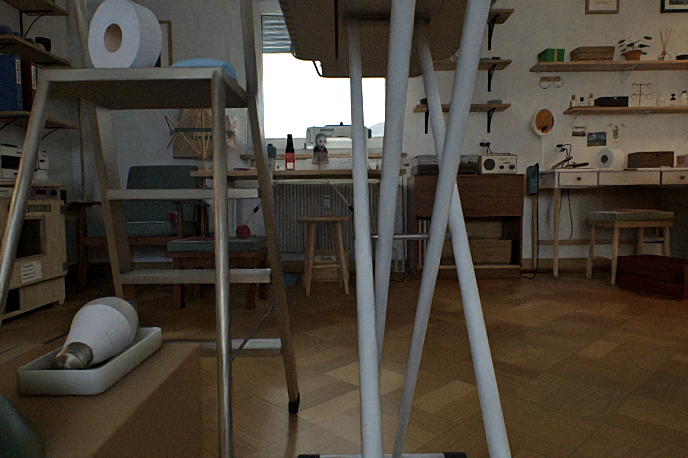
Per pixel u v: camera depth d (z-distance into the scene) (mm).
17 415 303
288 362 1220
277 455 1056
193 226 3405
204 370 1593
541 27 3626
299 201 3610
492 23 3614
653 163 3478
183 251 2469
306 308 2490
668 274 2665
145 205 3450
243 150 3711
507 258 3354
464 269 524
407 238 558
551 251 3739
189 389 501
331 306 2531
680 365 1593
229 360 695
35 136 775
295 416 1246
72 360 410
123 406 373
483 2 375
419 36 786
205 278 1115
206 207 3514
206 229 3539
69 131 3688
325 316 2315
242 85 3678
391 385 1447
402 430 892
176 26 3653
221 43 3658
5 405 296
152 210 3441
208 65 918
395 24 388
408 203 3602
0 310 717
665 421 1197
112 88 848
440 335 1972
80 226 2991
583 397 1346
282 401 1340
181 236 2989
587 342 1856
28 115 2750
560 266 3728
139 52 835
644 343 1836
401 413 853
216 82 788
